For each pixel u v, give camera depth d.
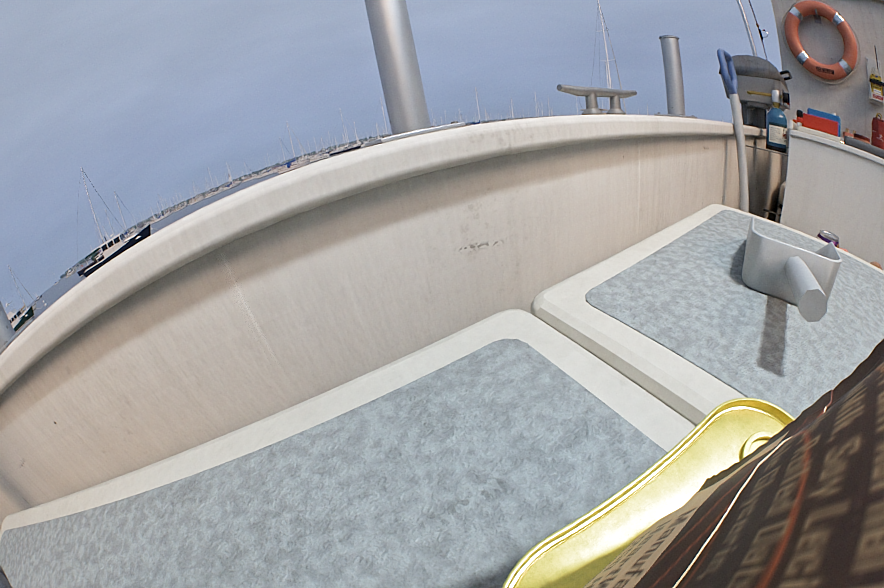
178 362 0.256
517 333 0.254
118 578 0.067
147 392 0.242
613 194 0.476
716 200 0.738
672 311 0.234
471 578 0.106
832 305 0.170
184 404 0.272
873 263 0.258
